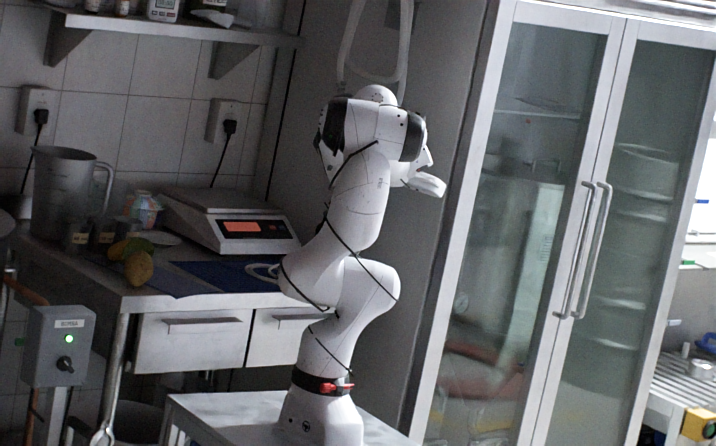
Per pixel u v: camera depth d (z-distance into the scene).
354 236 3.303
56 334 3.290
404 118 3.314
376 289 3.374
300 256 3.360
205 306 3.669
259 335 3.817
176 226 4.125
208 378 4.472
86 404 3.926
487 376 4.686
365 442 3.478
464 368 4.699
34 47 3.928
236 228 4.062
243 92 4.393
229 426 3.407
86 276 3.613
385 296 3.384
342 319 3.388
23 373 3.314
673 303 5.416
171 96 4.240
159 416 3.979
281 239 4.130
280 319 3.805
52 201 3.829
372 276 3.369
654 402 4.926
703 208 5.939
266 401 3.615
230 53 4.246
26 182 4.019
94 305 3.710
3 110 3.919
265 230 4.120
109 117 4.130
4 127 3.934
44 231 3.850
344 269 3.373
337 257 3.324
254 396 3.632
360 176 3.252
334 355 3.393
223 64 4.268
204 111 4.325
